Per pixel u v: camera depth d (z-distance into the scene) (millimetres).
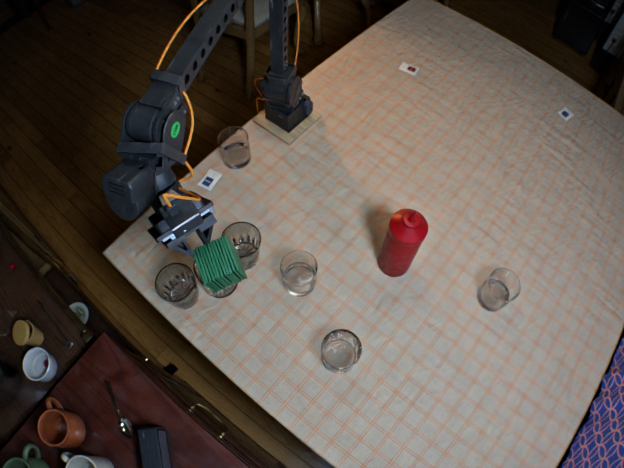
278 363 928
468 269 1030
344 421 874
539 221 1093
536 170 1169
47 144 2356
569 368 915
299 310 983
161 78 575
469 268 1031
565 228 1085
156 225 638
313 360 932
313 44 2718
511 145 1207
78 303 1729
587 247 1060
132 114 563
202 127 2389
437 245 1058
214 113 2436
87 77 2613
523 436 849
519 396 890
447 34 1436
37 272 1110
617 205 1124
